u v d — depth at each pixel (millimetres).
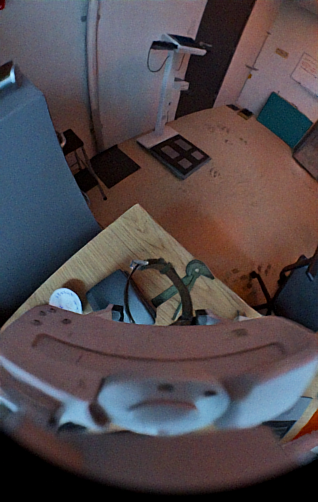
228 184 1527
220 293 328
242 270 1143
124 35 598
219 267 1120
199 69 1392
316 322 568
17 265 236
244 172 1679
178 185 1385
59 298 236
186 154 1501
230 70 1765
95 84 776
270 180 1742
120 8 379
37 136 147
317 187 2074
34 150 157
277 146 2276
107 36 534
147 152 1500
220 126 2069
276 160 2023
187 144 1579
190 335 85
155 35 729
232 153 1798
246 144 1996
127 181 1295
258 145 2083
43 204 232
